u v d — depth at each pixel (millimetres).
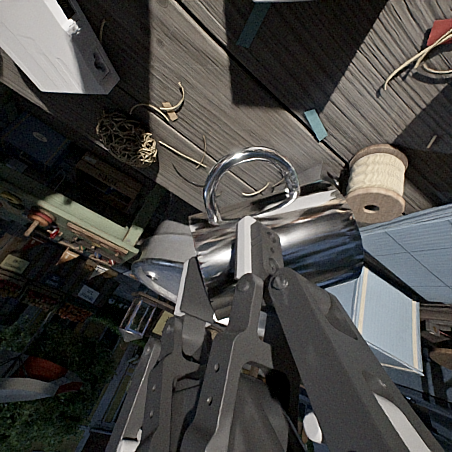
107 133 370
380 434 54
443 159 269
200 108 312
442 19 197
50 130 1560
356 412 58
